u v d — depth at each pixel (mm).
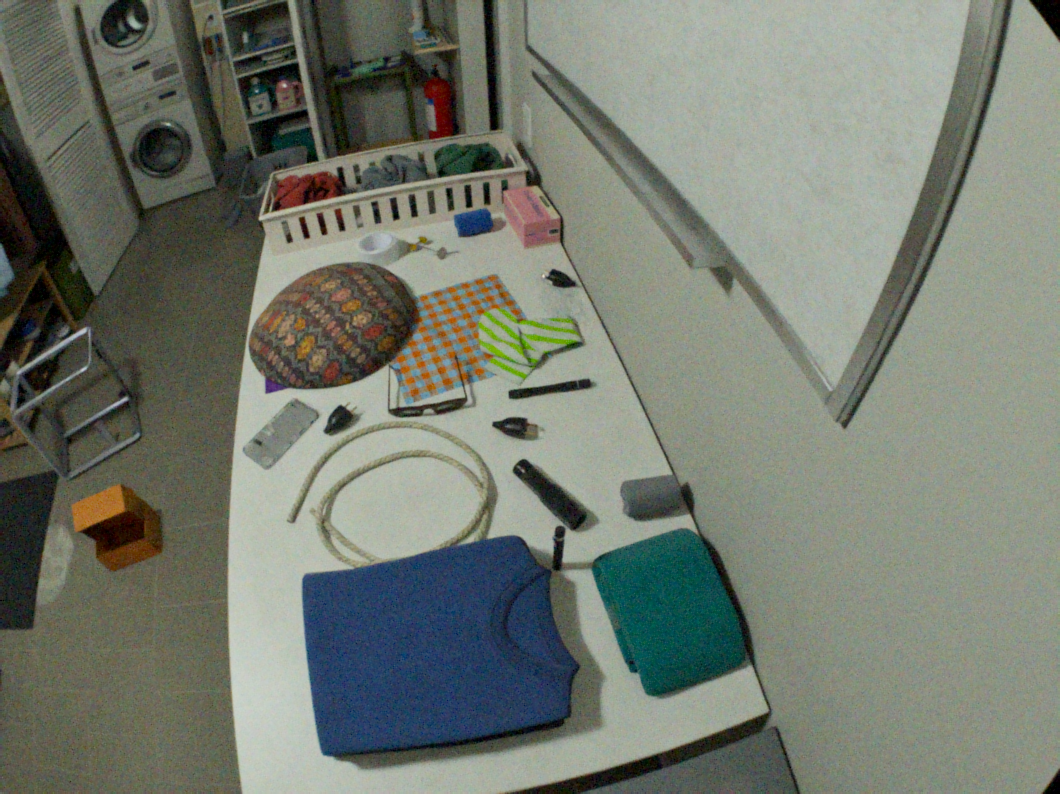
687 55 573
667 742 667
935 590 371
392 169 1393
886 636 439
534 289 1262
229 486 1892
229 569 846
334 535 880
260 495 939
